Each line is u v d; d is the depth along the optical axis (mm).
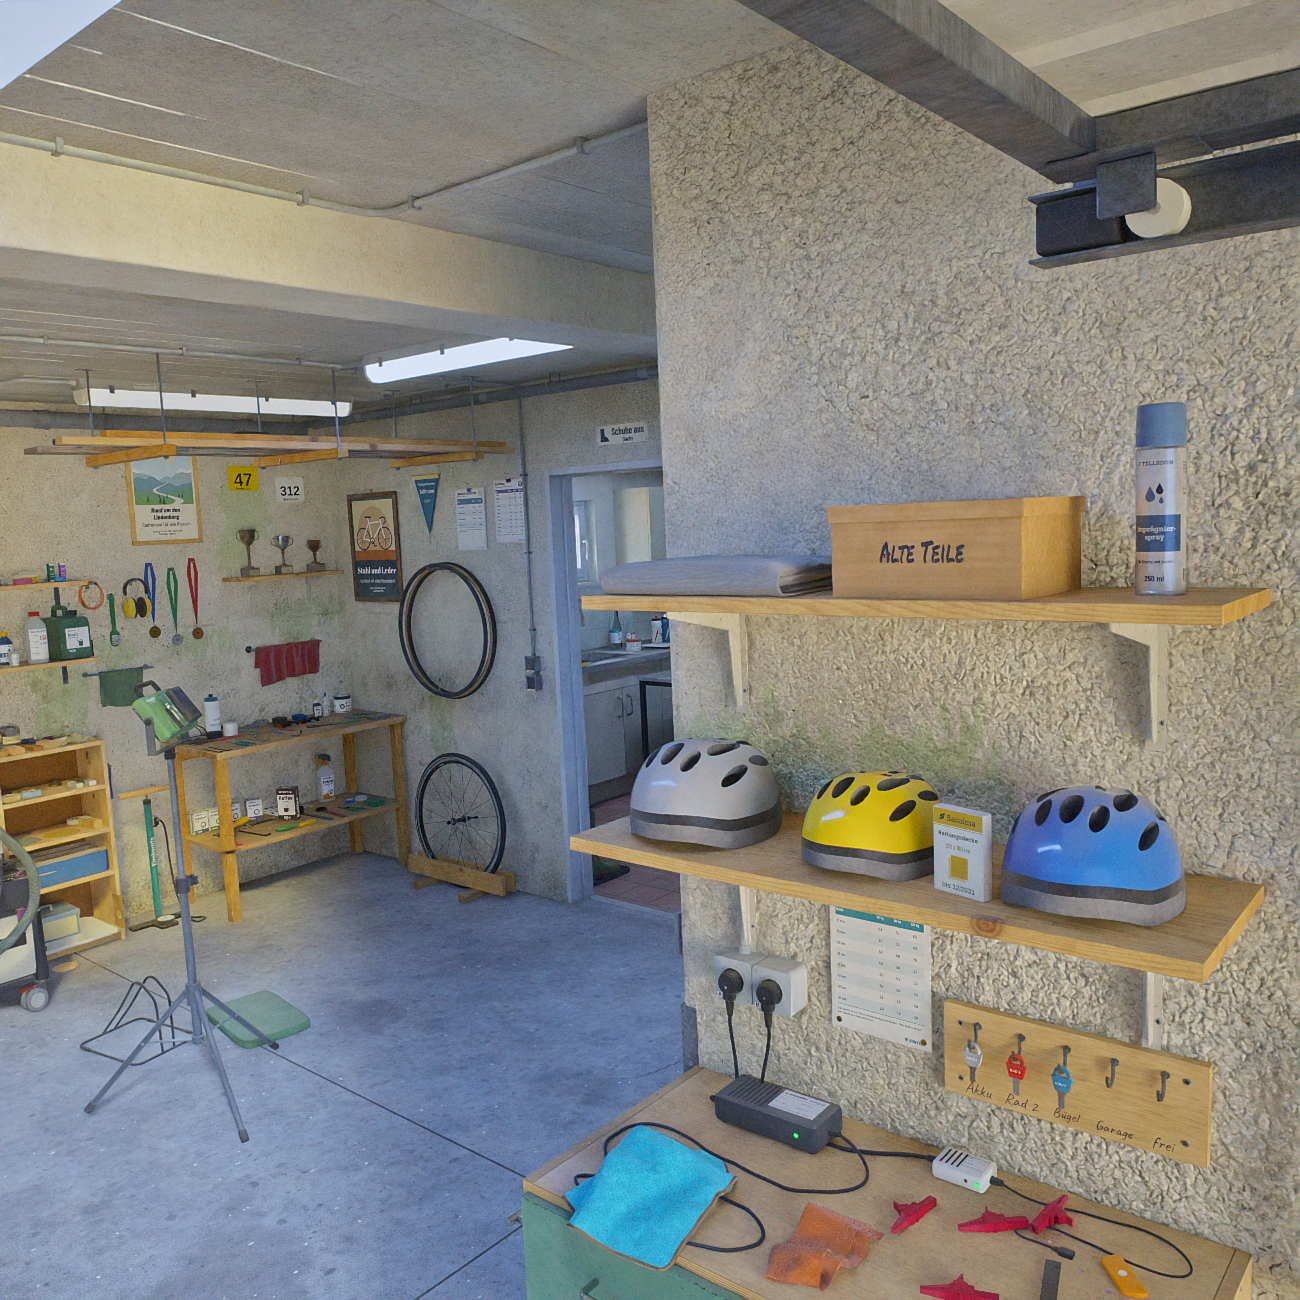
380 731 6113
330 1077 3701
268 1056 3868
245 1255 2789
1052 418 1359
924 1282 1297
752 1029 1768
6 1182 3146
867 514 1306
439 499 5575
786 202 1557
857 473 1538
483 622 5320
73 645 4892
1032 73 687
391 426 5754
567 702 5221
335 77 1565
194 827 5489
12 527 4895
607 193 2200
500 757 5508
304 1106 3518
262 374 4445
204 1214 2967
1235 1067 1307
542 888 5423
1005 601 1196
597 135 1860
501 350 3629
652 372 4428
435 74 1577
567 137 1865
